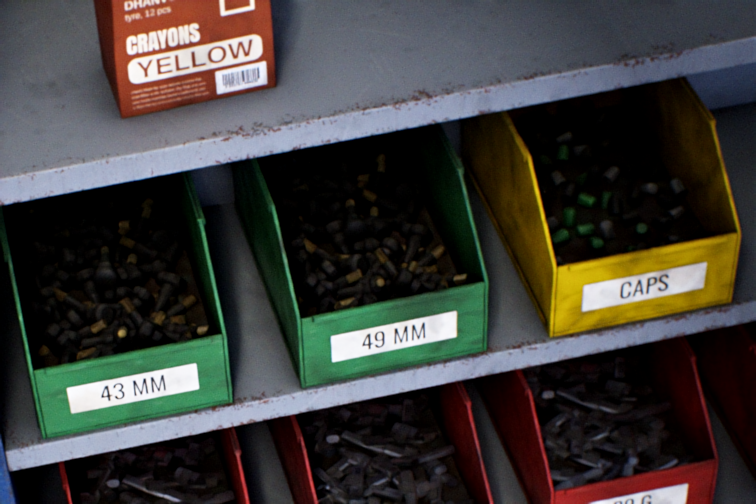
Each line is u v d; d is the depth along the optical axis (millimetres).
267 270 1500
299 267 1475
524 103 1298
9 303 1549
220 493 1654
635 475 1597
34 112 1306
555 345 1465
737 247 1438
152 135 1276
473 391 1786
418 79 1297
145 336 1416
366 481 1651
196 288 1489
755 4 1328
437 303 1416
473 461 1614
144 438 1444
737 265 1508
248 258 1564
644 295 1453
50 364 1439
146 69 1269
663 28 1316
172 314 1456
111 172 1268
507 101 1294
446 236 1503
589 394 1700
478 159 1575
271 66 1291
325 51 1330
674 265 1438
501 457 1722
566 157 1556
